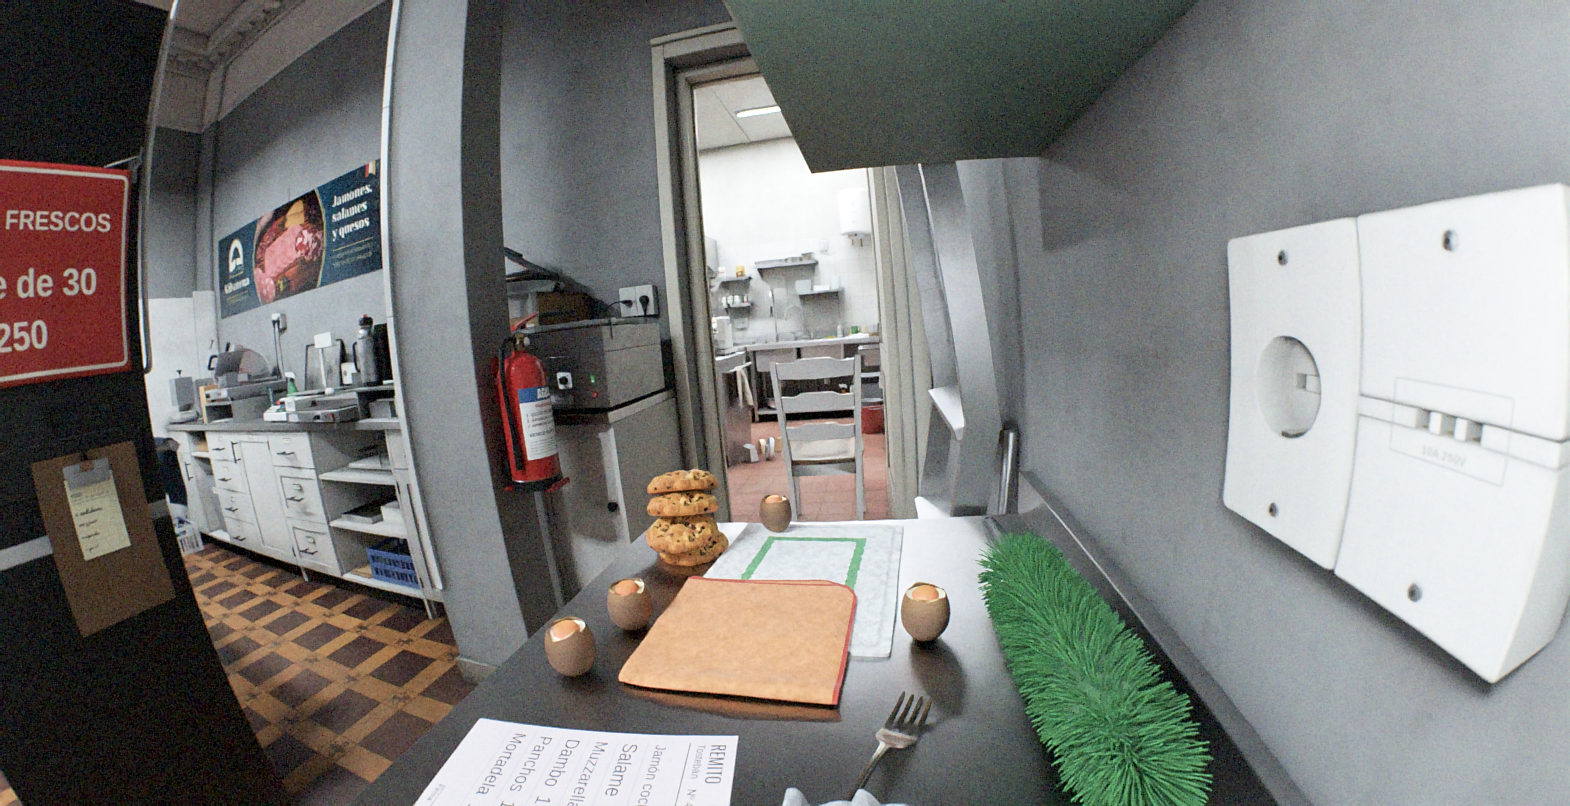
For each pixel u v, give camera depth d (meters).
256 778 0.654
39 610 0.305
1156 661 0.272
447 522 1.409
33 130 0.301
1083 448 0.468
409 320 1.351
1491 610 0.051
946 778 0.264
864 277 6.075
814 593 0.500
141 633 0.514
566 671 0.380
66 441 0.424
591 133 2.064
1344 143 0.129
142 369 0.609
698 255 2.178
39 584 0.320
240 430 2.072
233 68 2.567
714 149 6.209
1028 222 0.594
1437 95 0.078
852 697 0.355
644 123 2.018
